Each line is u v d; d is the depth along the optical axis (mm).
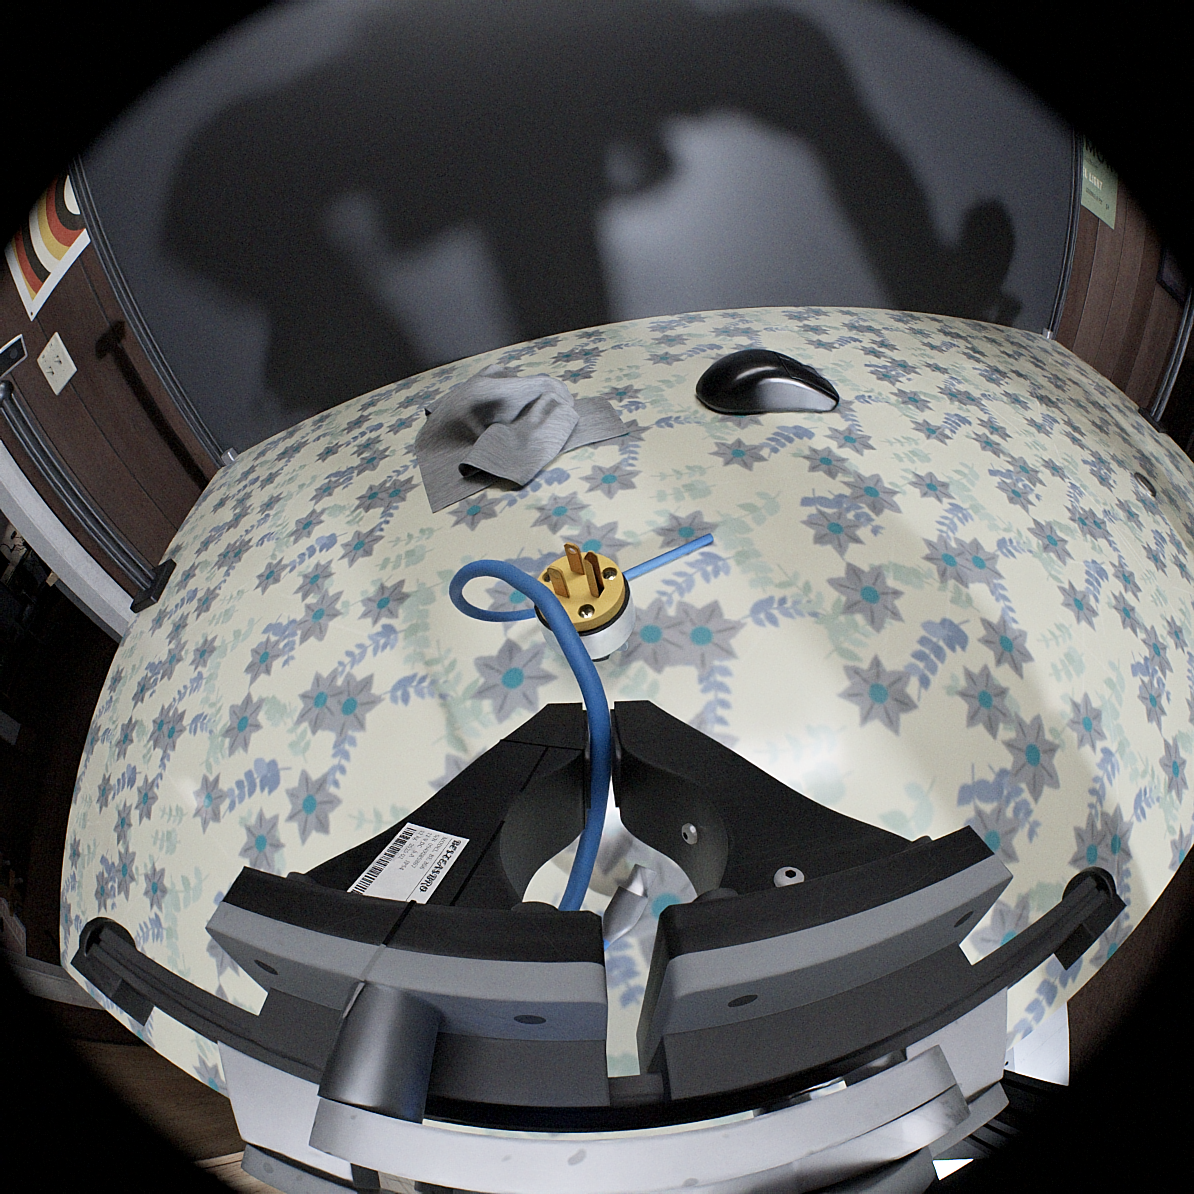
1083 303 449
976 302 434
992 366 348
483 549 265
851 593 201
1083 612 156
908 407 298
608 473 289
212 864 159
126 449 558
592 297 460
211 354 386
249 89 129
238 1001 110
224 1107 227
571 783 79
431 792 177
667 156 318
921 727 153
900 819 134
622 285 451
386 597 255
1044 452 243
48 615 2629
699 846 69
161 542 768
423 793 177
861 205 346
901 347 379
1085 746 117
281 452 459
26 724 1522
